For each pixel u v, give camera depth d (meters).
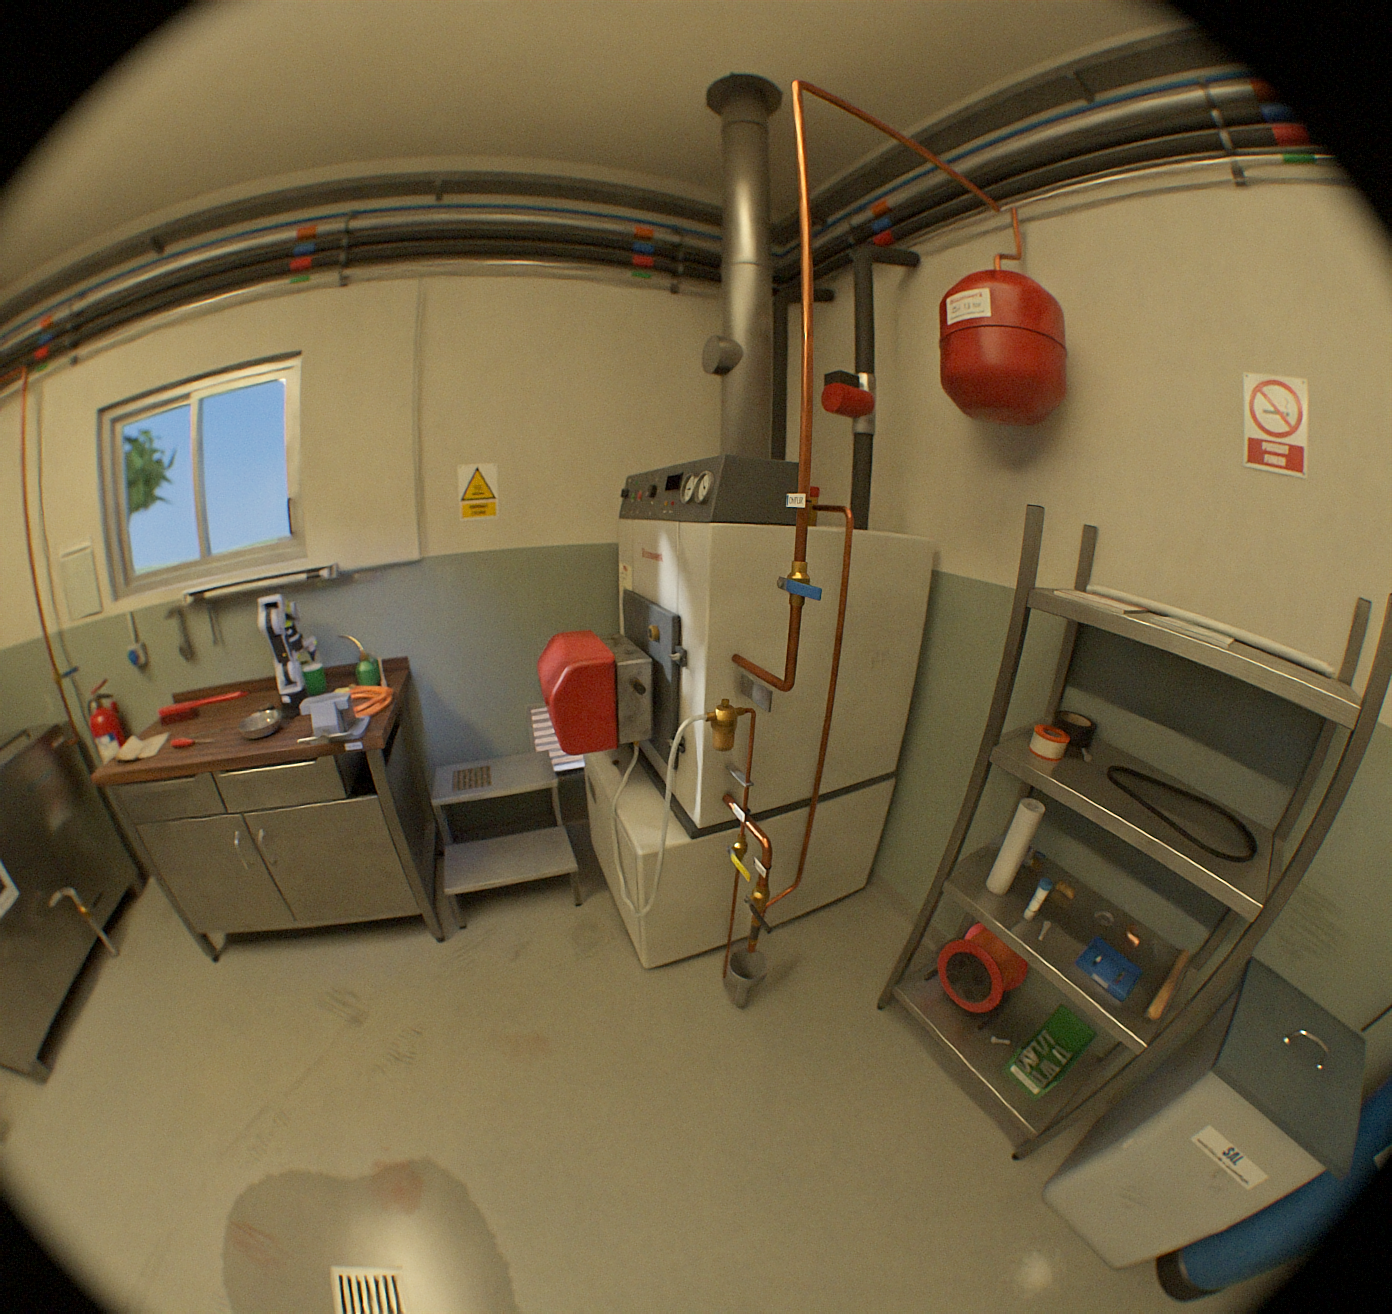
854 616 1.199
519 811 2.076
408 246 1.026
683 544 1.090
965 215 0.807
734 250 0.994
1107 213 0.462
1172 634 0.493
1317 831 0.257
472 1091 0.962
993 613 1.166
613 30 0.472
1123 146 0.307
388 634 1.591
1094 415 0.745
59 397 0.568
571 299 1.390
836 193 1.094
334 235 0.922
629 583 1.529
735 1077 1.070
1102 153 0.345
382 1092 0.888
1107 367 0.667
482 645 1.760
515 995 1.302
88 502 0.817
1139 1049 0.479
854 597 1.177
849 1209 0.671
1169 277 0.423
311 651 1.402
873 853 1.660
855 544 1.120
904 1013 1.221
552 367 1.476
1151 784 0.682
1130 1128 0.447
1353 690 0.272
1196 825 0.537
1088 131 0.335
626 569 1.542
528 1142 0.848
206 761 0.914
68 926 0.697
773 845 1.392
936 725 1.422
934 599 1.362
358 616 1.519
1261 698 0.501
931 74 0.499
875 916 1.643
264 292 0.901
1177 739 0.698
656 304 1.510
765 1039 1.187
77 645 0.942
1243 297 0.292
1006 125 0.518
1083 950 0.727
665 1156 0.846
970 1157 0.728
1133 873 0.794
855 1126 0.891
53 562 0.784
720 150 1.071
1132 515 0.731
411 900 1.358
